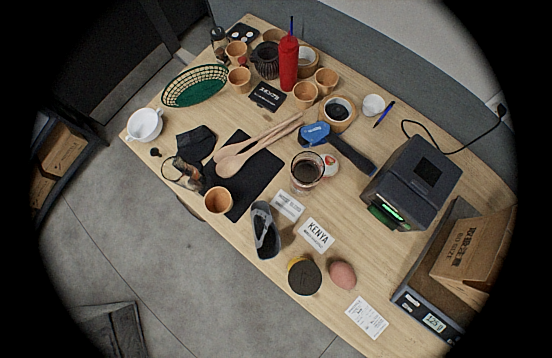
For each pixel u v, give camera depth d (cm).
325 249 56.0
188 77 72.3
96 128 173.0
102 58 134.9
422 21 42.3
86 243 148.3
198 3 175.7
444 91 52.6
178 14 168.6
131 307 129.0
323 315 52.1
